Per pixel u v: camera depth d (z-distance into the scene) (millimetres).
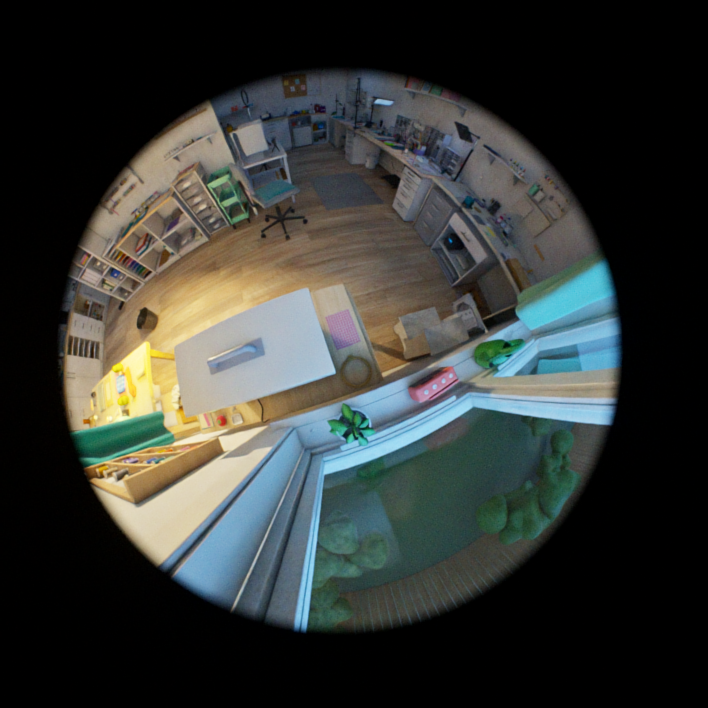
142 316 1328
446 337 1007
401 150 1141
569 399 128
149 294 1548
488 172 721
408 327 1270
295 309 369
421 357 1468
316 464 390
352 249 1657
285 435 414
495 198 855
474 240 1048
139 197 635
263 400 680
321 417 502
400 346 1501
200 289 1556
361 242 1678
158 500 109
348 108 1422
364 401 513
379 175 1986
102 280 922
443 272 1656
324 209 1767
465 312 1152
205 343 352
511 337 567
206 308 1519
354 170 1995
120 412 556
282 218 1579
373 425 502
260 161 1028
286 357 352
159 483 146
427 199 1306
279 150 1061
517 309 521
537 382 235
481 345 522
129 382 591
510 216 824
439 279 1637
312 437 491
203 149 675
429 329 1011
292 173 1959
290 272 1594
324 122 1743
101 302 1289
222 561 62
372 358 748
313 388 695
